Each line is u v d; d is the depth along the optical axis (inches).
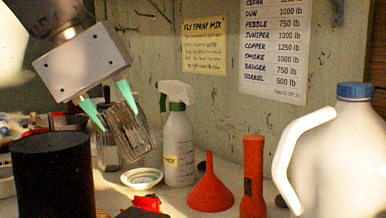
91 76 22.71
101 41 22.03
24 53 59.60
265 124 31.39
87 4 63.99
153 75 48.23
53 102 63.55
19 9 20.94
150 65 48.54
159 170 32.42
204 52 37.48
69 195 17.89
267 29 29.56
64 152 17.36
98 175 34.11
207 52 37.03
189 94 29.32
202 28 37.16
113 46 22.05
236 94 34.10
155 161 37.30
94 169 35.65
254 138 23.48
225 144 36.77
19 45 58.98
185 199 28.69
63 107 64.68
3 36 57.46
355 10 23.06
